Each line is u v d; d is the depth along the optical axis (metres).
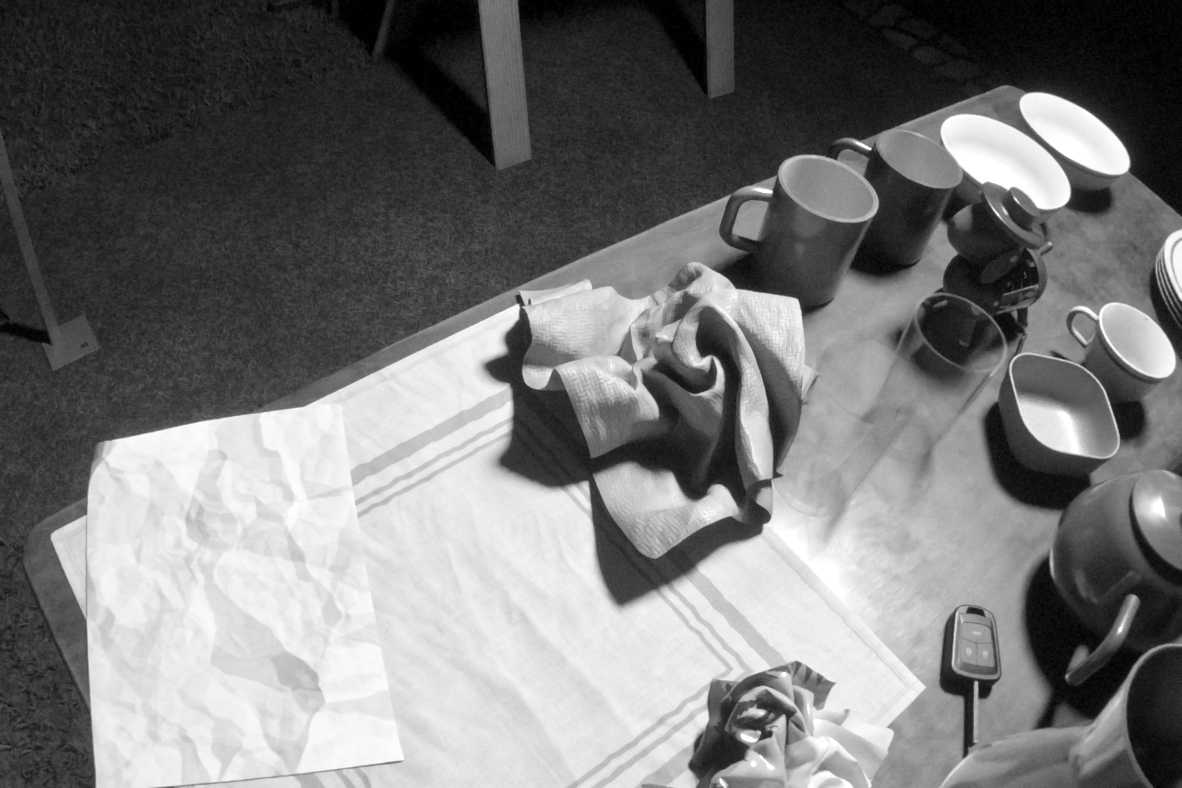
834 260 0.713
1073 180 0.919
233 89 2.070
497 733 0.501
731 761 0.494
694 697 0.531
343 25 2.291
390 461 0.604
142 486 0.559
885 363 0.730
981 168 0.925
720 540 0.603
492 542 0.578
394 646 0.524
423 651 0.525
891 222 0.773
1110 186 0.993
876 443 0.675
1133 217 0.960
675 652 0.548
